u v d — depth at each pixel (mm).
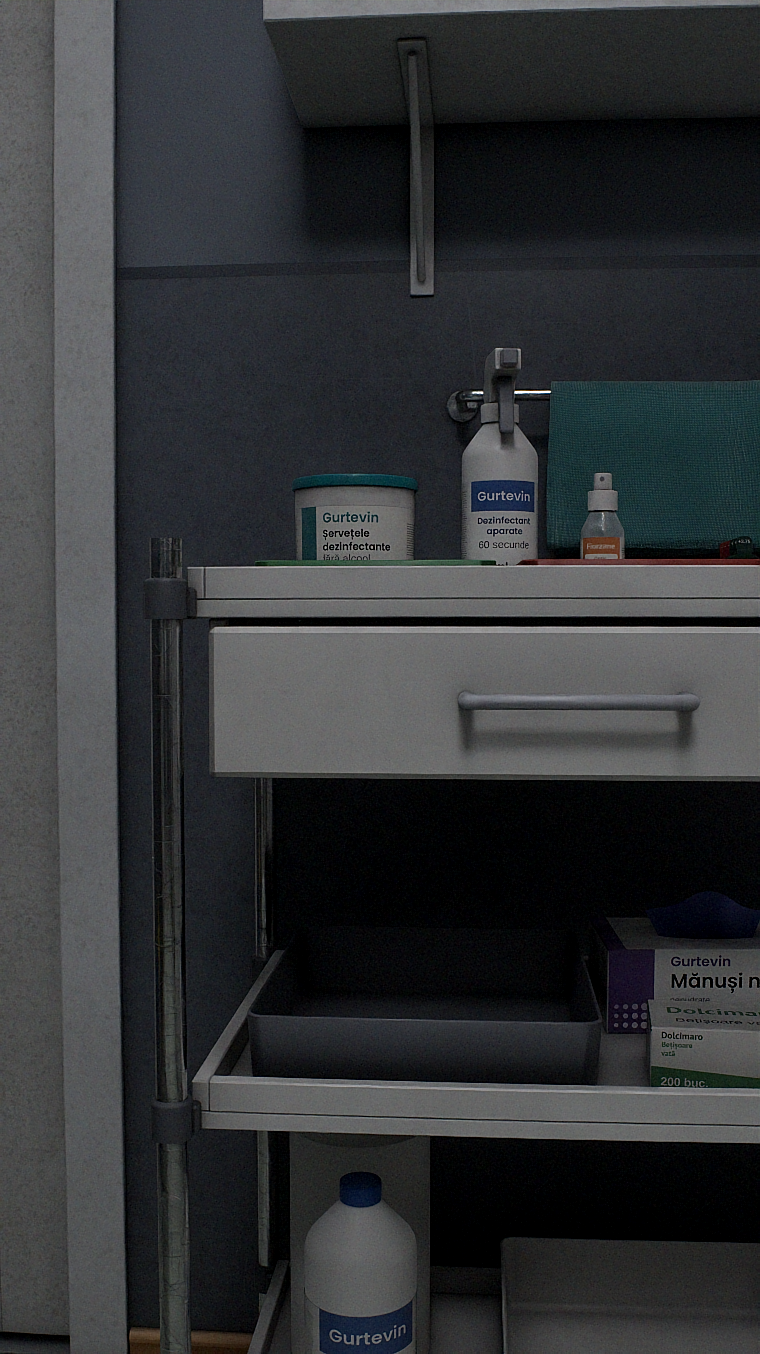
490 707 786
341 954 1145
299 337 1261
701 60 1092
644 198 1229
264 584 840
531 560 864
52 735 1359
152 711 832
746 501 1158
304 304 1259
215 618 852
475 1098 845
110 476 1270
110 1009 1296
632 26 1030
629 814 1258
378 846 1279
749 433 1150
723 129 1220
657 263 1231
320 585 837
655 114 1211
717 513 1154
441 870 1275
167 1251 845
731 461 1151
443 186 1243
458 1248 1292
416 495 1260
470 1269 1207
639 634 812
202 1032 1302
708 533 1155
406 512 1068
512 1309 1166
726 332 1229
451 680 823
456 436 1254
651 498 1161
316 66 1108
